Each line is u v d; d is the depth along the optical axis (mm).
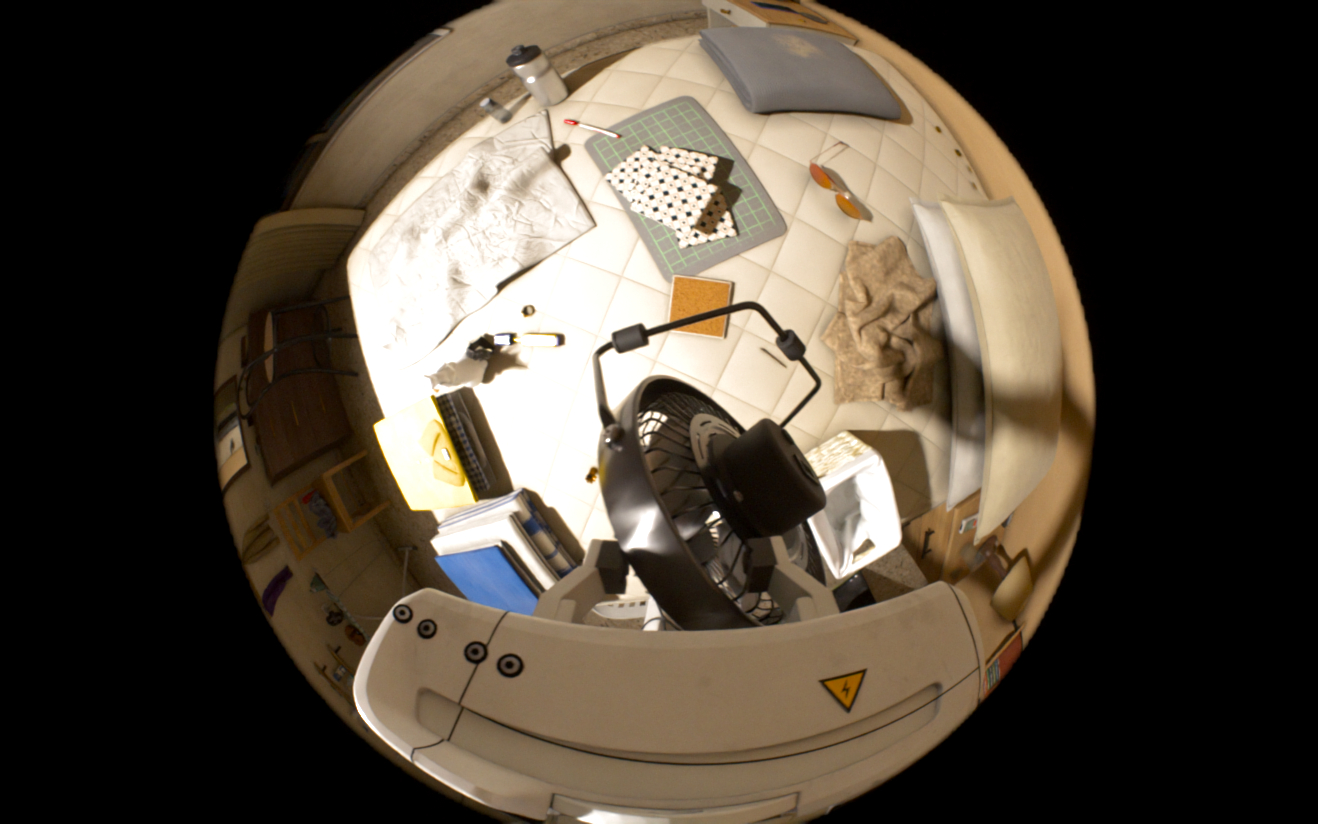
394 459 609
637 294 535
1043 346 194
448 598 79
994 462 324
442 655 57
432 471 593
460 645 62
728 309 190
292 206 395
